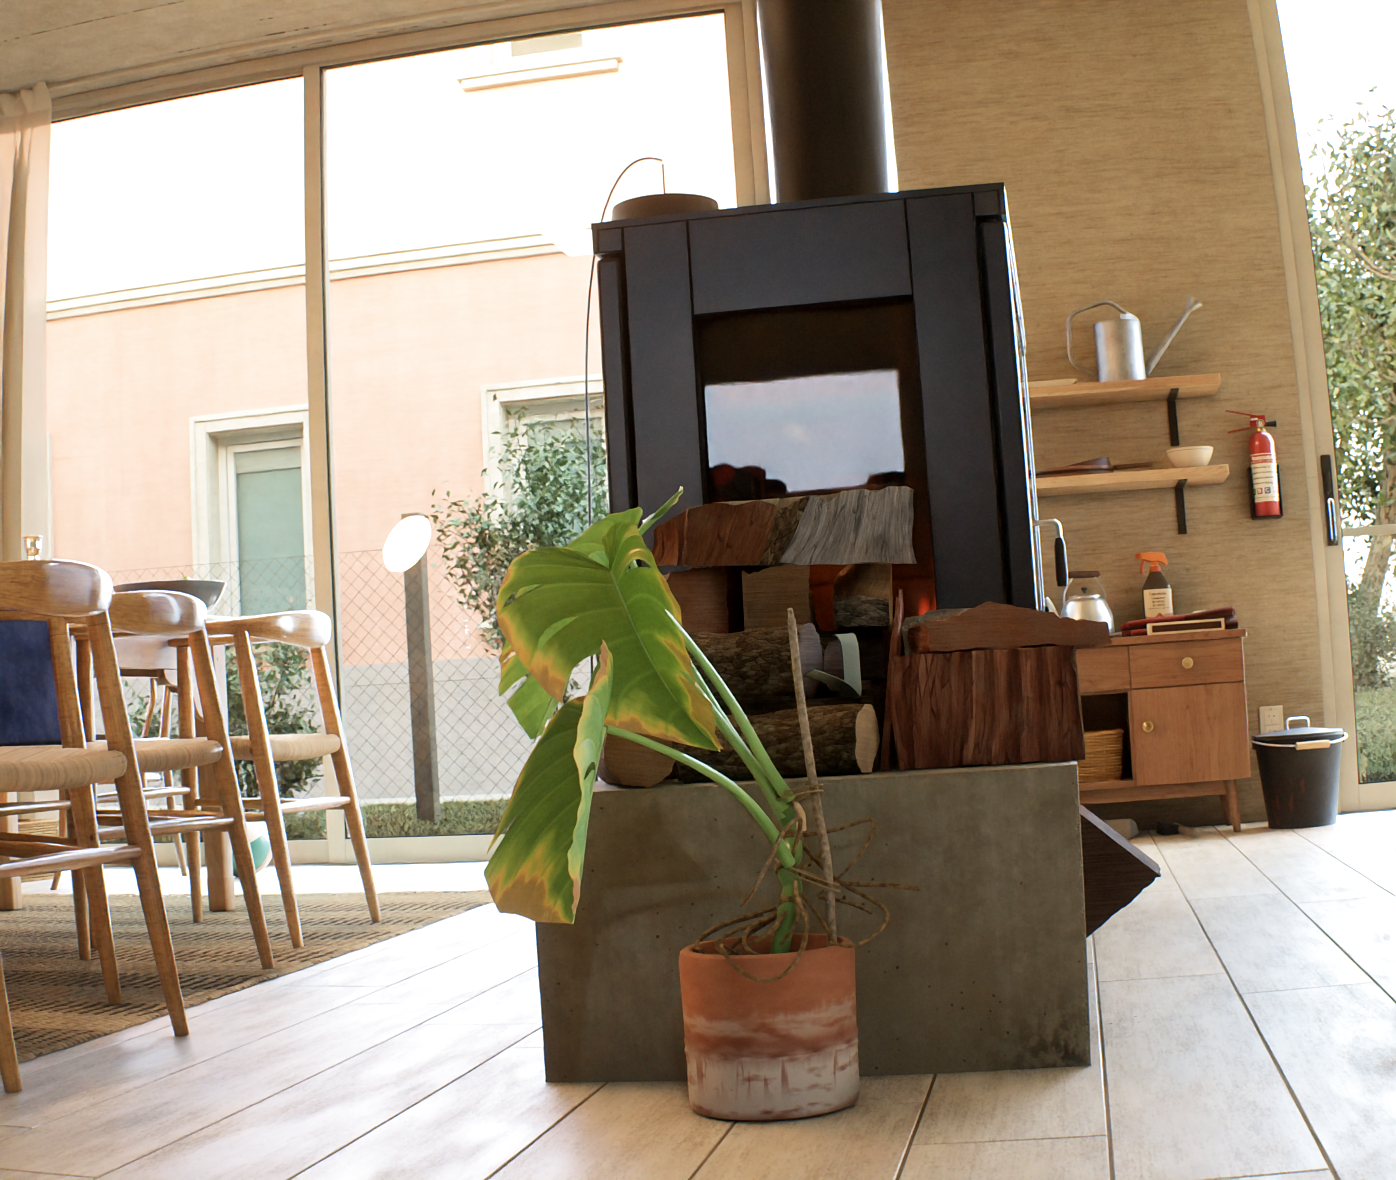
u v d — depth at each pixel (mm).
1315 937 3057
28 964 3594
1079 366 5704
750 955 2028
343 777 4290
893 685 2389
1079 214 5877
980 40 5975
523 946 3771
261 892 5290
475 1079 2347
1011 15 5960
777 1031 2013
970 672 2358
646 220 2965
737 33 6168
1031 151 5920
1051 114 5914
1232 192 5785
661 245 2958
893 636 2452
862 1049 2237
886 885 2152
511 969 3421
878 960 2241
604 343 2965
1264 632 5682
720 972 2032
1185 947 3104
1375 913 3270
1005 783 2225
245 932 4144
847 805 2261
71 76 6443
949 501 2844
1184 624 5364
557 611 1982
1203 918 3464
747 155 6133
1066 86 5910
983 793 2230
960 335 2857
